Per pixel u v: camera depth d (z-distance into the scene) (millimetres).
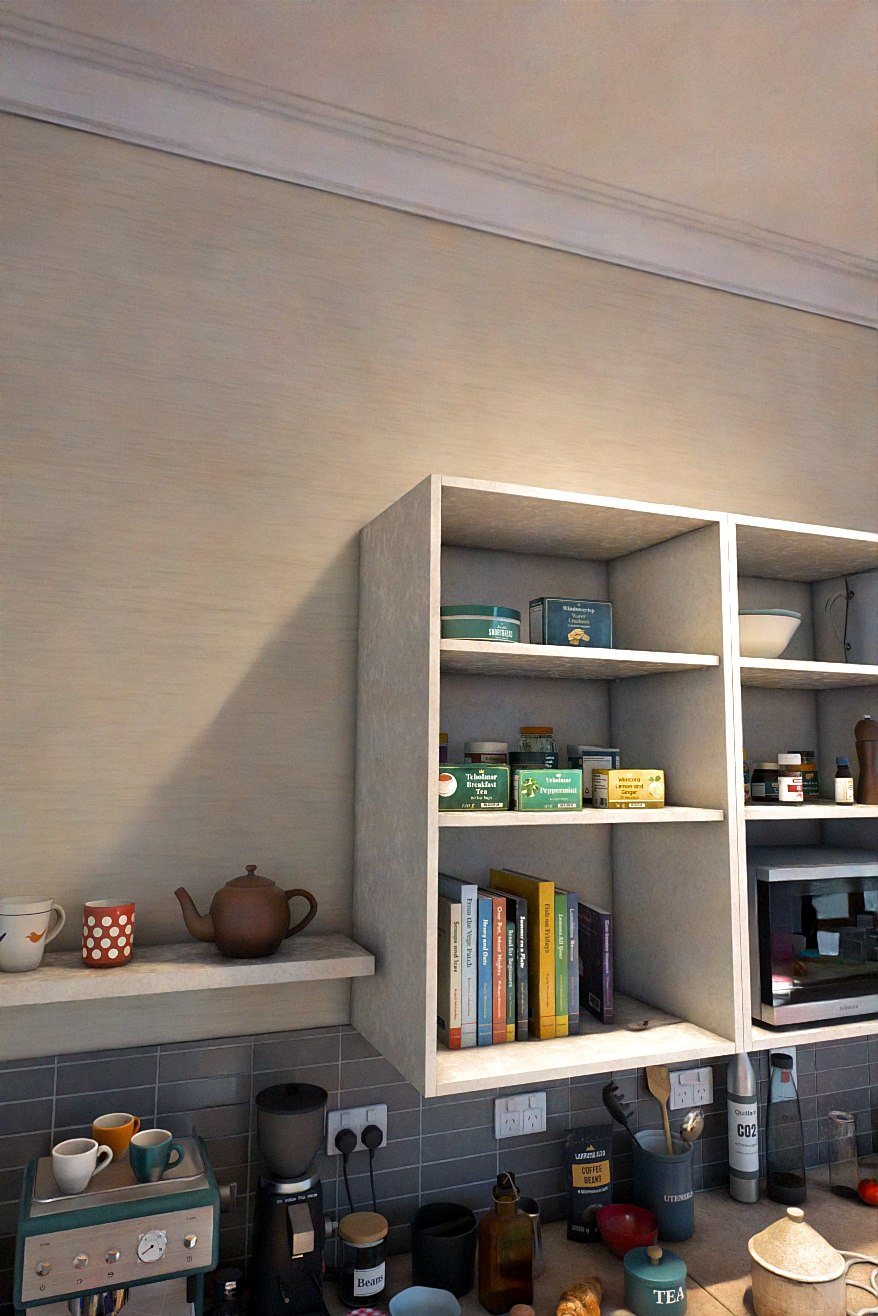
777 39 1584
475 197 1964
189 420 1709
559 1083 1840
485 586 1888
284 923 1511
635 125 1803
